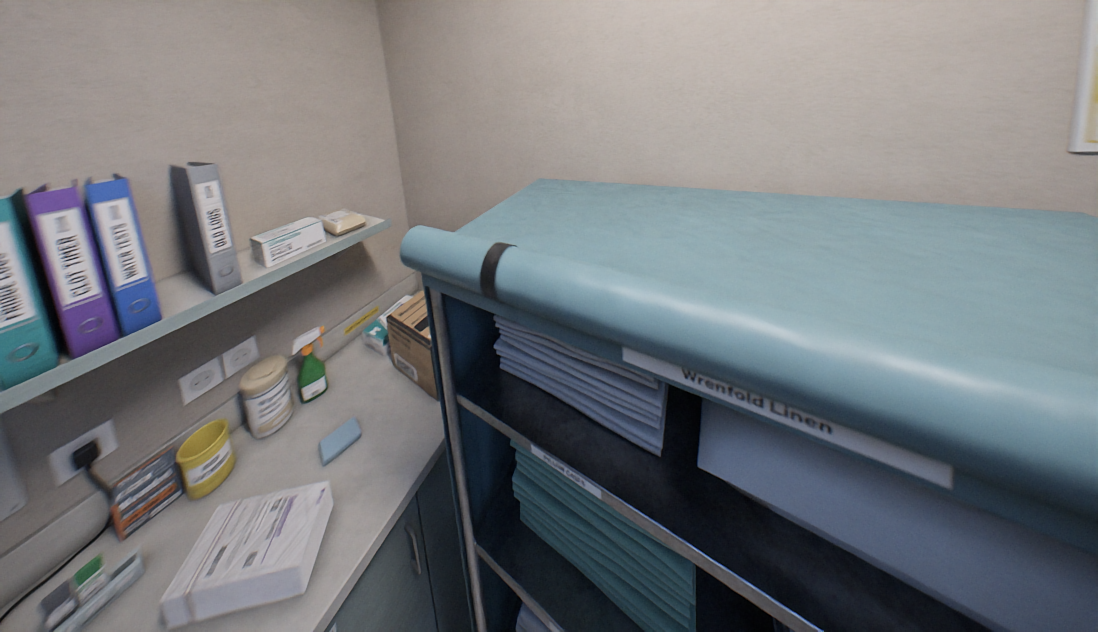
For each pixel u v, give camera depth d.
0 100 0.609
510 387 0.553
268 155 0.996
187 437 0.808
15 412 0.614
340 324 1.169
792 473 0.344
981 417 0.166
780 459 0.354
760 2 0.629
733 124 0.686
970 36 0.491
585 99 0.874
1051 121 0.461
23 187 0.627
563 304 0.307
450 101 1.188
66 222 0.507
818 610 0.290
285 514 0.631
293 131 1.061
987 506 0.197
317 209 1.123
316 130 1.127
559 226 0.571
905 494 0.303
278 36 1.029
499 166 1.096
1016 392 0.165
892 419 0.182
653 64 0.760
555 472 0.548
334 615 0.579
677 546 0.348
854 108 0.576
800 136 0.625
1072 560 0.251
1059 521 0.182
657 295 0.272
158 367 0.779
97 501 0.684
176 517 0.700
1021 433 0.158
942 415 0.172
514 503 0.648
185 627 0.541
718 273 0.380
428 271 0.434
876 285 0.330
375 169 1.336
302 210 1.079
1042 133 0.467
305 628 0.526
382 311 1.328
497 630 0.688
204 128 0.865
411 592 0.735
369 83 1.322
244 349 0.922
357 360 1.103
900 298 0.309
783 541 0.336
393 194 1.414
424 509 0.777
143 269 0.577
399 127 1.403
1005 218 0.436
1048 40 0.453
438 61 1.192
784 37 0.616
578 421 0.482
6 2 0.617
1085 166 0.451
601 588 0.517
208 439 0.801
